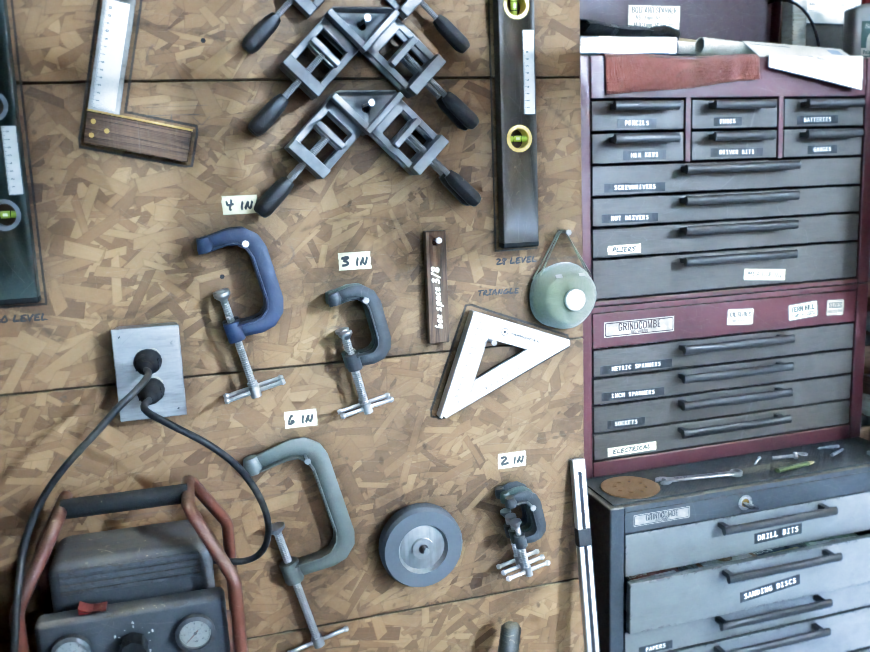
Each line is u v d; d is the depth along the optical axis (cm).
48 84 109.6
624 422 163.9
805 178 166.9
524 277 133.0
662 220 159.3
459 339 131.5
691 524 155.3
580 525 139.4
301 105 119.1
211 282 119.5
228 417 123.3
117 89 110.7
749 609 162.4
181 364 116.2
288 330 123.7
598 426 162.5
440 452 133.7
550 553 142.3
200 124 115.7
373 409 129.4
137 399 115.2
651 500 152.9
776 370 168.0
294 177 115.1
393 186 124.7
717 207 162.2
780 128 163.3
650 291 161.0
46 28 108.5
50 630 100.0
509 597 141.4
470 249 129.7
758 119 161.7
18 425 115.2
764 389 172.1
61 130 110.9
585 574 139.7
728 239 164.0
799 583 162.6
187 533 112.2
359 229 124.3
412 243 126.9
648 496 153.5
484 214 129.4
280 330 123.4
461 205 128.2
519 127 126.3
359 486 130.7
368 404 124.1
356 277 125.3
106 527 120.8
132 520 121.7
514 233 128.8
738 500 157.4
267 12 115.9
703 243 162.6
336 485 127.2
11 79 106.2
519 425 136.8
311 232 122.4
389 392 129.7
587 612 139.7
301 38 117.7
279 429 125.7
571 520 142.5
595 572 157.5
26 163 110.4
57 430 116.8
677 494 154.6
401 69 122.3
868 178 171.0
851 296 174.5
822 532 164.6
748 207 164.2
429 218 127.1
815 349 174.2
